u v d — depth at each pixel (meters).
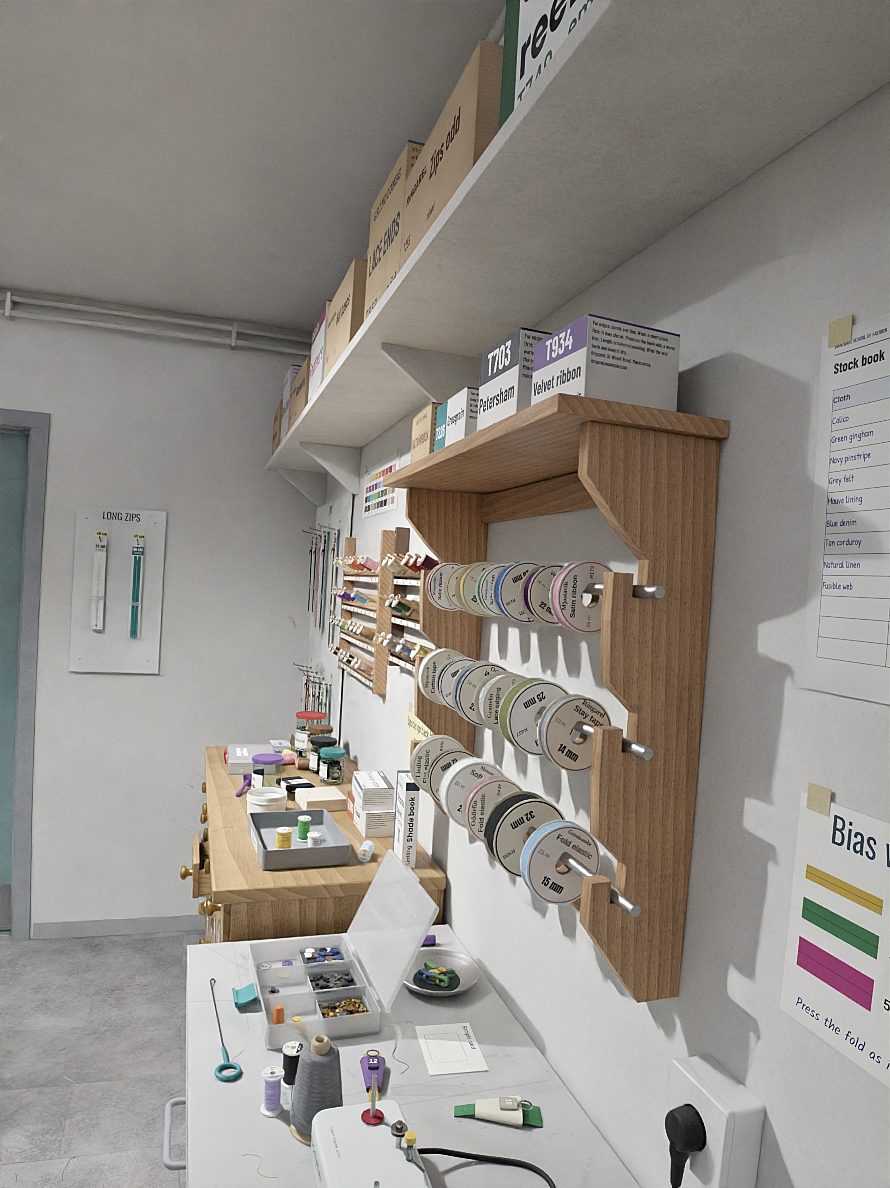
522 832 0.903
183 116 1.659
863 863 0.550
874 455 0.561
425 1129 0.845
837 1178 0.547
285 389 2.626
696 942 0.732
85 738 2.955
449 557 1.304
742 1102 0.629
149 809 3.044
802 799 0.612
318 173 1.889
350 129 1.687
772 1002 0.629
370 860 1.463
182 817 3.087
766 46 0.530
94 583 2.899
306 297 2.775
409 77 1.491
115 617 2.957
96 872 2.986
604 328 0.716
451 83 1.503
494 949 1.203
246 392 3.102
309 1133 0.806
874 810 0.547
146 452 2.987
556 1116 0.879
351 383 1.605
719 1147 0.616
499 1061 0.983
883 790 0.541
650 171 0.715
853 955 0.552
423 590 1.292
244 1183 0.745
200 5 1.306
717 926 0.704
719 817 0.712
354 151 1.779
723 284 0.744
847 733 0.576
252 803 1.667
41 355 2.847
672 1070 0.685
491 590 1.021
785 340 0.659
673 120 0.631
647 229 0.834
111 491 2.951
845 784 0.574
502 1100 0.878
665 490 0.719
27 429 2.846
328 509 2.849
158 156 1.834
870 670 0.556
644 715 0.722
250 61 1.461
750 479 0.697
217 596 3.098
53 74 1.512
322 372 1.797
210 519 3.077
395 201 1.191
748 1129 0.620
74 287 2.767
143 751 3.028
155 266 2.541
